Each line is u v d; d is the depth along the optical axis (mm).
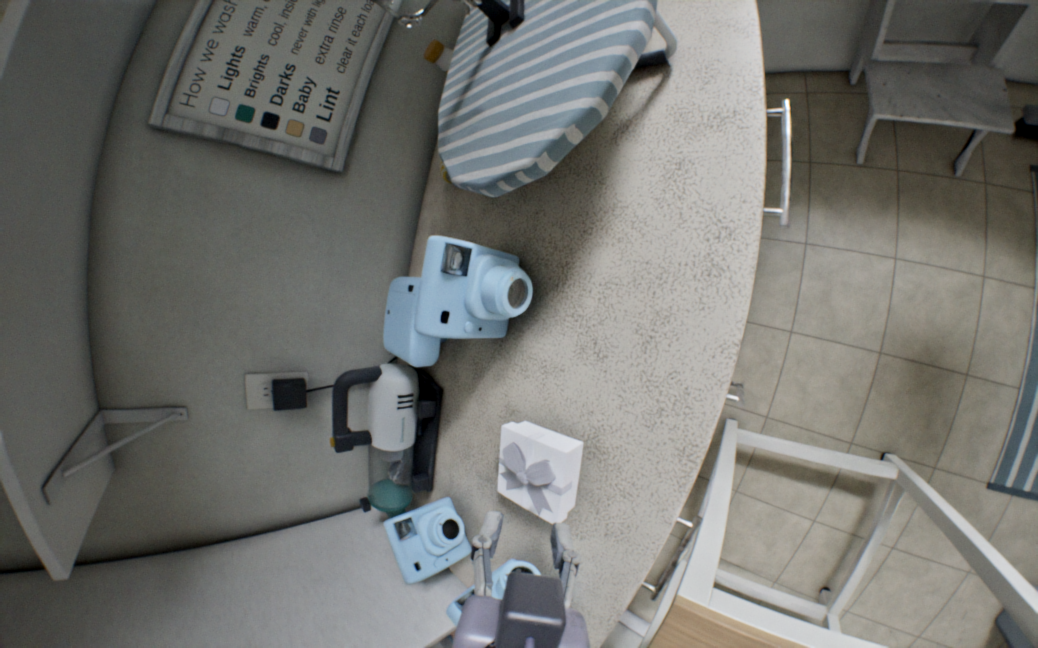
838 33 444
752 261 192
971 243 342
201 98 236
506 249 378
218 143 280
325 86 362
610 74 164
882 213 539
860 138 560
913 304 480
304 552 398
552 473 258
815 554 574
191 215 278
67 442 123
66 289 140
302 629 260
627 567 235
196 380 316
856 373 595
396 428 425
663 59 227
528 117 211
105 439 198
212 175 287
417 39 451
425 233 531
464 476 417
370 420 427
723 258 207
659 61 231
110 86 134
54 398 115
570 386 302
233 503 362
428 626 337
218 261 322
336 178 432
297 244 411
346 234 471
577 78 179
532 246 348
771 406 771
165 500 267
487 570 122
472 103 268
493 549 150
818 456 566
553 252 326
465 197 450
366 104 430
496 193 250
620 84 172
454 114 291
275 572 332
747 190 193
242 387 374
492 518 175
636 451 247
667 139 238
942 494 341
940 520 216
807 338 711
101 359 201
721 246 209
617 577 240
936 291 428
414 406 447
